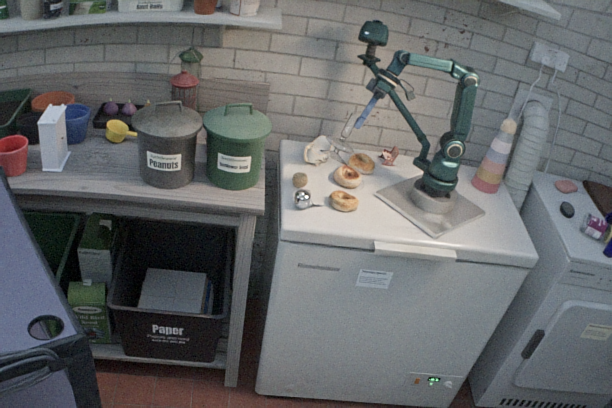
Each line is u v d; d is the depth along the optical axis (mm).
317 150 2000
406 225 1836
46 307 1137
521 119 2052
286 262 1854
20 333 1089
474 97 1588
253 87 1951
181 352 2273
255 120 1652
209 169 1748
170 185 1714
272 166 2237
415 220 1833
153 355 2288
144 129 1573
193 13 1622
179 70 1926
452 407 2539
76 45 1803
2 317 1107
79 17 1572
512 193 2134
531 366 2273
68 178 1697
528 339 2202
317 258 1843
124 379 2381
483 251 1826
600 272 1930
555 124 2066
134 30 1785
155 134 1567
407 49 1867
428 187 1845
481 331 2116
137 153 1824
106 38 1798
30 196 1706
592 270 1924
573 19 1679
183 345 2236
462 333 2123
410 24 1786
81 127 1771
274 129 2117
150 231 2387
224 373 2474
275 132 2127
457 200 1940
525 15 1690
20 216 1289
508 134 1869
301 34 1831
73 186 1675
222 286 2347
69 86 1904
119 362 2431
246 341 2605
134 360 2302
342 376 2306
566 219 2021
